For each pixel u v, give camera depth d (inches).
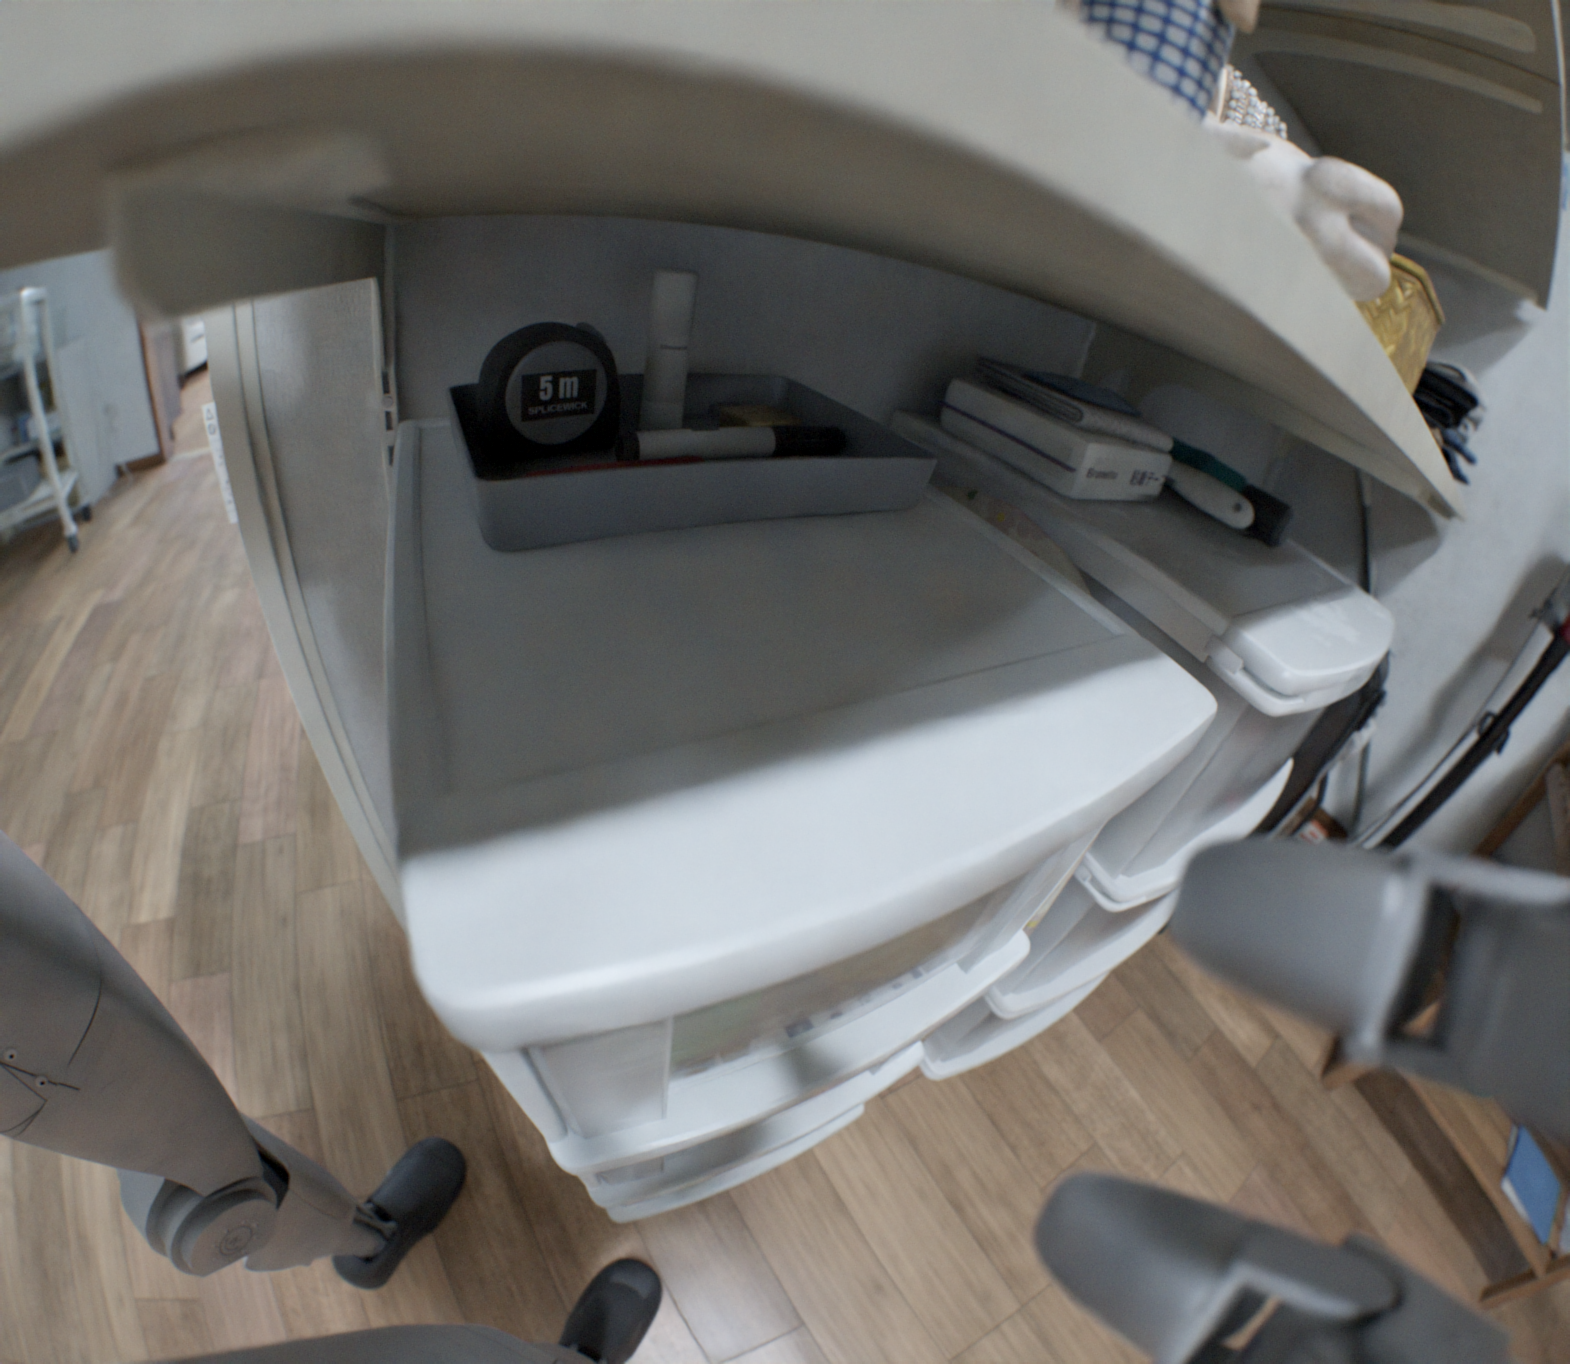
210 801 29.67
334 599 16.28
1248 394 18.08
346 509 14.93
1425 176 14.85
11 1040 3.19
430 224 11.42
